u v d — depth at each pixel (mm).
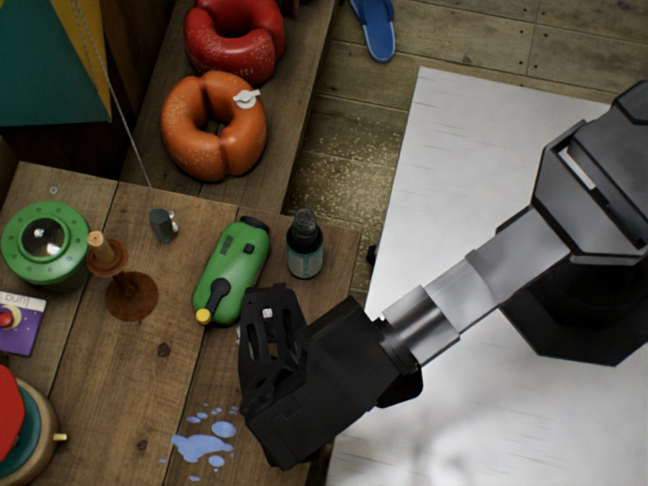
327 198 1880
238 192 1556
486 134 1121
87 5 1124
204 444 977
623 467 984
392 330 631
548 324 1029
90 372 1003
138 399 993
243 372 743
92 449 974
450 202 1089
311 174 1898
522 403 1007
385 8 2021
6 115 1001
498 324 1038
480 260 641
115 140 1519
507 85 1145
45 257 955
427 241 1072
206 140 1454
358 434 994
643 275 894
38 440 922
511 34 2019
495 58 1998
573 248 631
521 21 2037
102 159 1472
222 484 963
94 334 1018
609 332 1026
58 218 970
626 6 2047
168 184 1560
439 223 1080
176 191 1556
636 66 1994
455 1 2047
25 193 1076
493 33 2020
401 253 1066
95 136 1415
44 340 1015
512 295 632
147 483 963
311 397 624
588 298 964
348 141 1925
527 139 1119
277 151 1584
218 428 983
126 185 1080
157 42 1635
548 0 2051
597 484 978
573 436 995
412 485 976
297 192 1884
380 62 1987
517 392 1011
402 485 976
